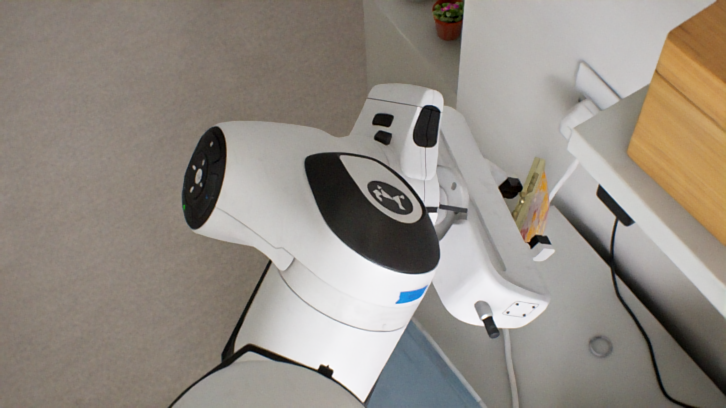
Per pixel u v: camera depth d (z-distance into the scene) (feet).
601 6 2.831
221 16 7.773
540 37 3.209
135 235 6.798
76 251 6.748
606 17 2.837
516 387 3.240
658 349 3.311
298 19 7.736
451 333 3.359
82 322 6.480
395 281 1.978
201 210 2.112
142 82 7.464
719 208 1.716
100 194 6.973
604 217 3.446
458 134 2.763
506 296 2.426
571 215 3.658
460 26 5.143
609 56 2.922
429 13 5.324
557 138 3.452
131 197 6.953
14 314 6.524
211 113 7.302
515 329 3.360
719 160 1.644
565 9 3.000
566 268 3.471
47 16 7.816
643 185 1.834
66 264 6.699
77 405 6.196
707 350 3.297
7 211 6.923
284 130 2.209
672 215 1.801
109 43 7.663
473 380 3.272
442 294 2.505
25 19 7.806
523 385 3.259
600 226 3.505
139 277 6.634
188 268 6.657
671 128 1.705
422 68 5.363
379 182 2.094
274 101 7.342
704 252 1.761
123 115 7.314
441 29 5.150
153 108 7.339
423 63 5.211
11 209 6.931
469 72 3.800
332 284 1.979
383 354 2.105
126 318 6.485
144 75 7.497
